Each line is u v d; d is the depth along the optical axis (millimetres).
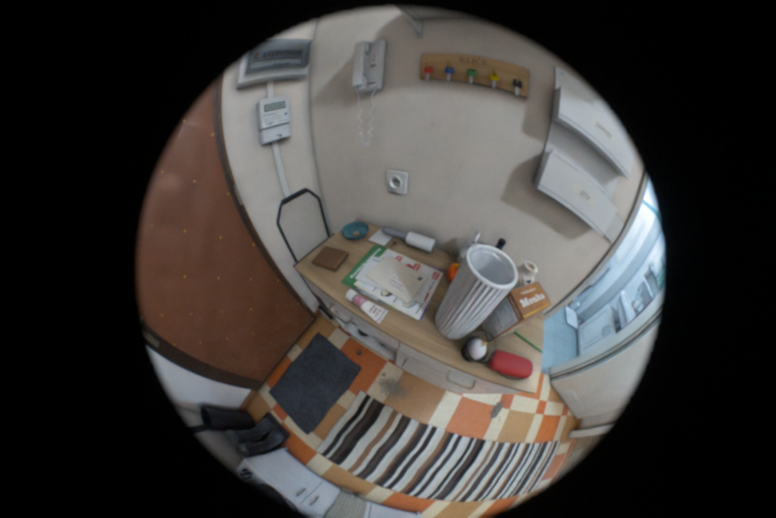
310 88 279
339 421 621
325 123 414
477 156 312
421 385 843
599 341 514
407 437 583
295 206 631
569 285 346
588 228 214
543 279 412
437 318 371
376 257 538
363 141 391
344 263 522
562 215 261
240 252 421
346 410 689
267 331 665
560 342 931
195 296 232
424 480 315
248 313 525
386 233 614
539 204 293
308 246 823
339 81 250
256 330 587
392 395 791
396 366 930
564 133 119
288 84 194
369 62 167
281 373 767
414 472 375
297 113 345
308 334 1018
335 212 779
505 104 167
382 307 422
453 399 765
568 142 128
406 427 633
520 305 244
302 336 999
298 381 759
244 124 189
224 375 345
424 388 828
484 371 303
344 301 426
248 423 334
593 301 838
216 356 315
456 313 286
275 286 660
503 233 416
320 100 328
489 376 292
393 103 289
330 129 430
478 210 418
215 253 309
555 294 405
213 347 307
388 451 503
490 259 276
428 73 168
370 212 655
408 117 312
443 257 565
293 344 917
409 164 427
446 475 331
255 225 474
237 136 198
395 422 658
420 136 345
